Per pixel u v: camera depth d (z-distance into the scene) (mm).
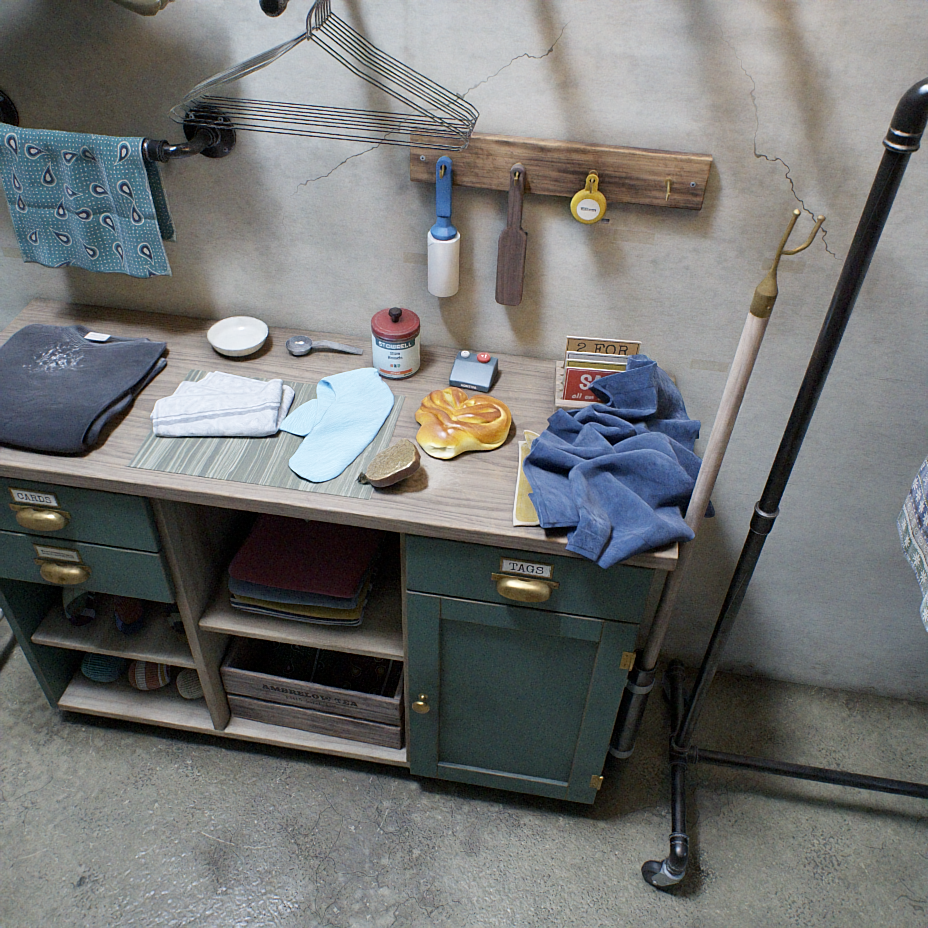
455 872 1719
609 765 1767
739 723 1977
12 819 1769
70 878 1689
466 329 1558
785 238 984
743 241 1368
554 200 1374
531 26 1213
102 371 1444
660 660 2085
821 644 1956
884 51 1164
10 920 1631
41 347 1496
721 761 1749
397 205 1422
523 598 1323
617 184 1319
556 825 1793
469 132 1225
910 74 1177
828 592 1845
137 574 1480
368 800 1820
